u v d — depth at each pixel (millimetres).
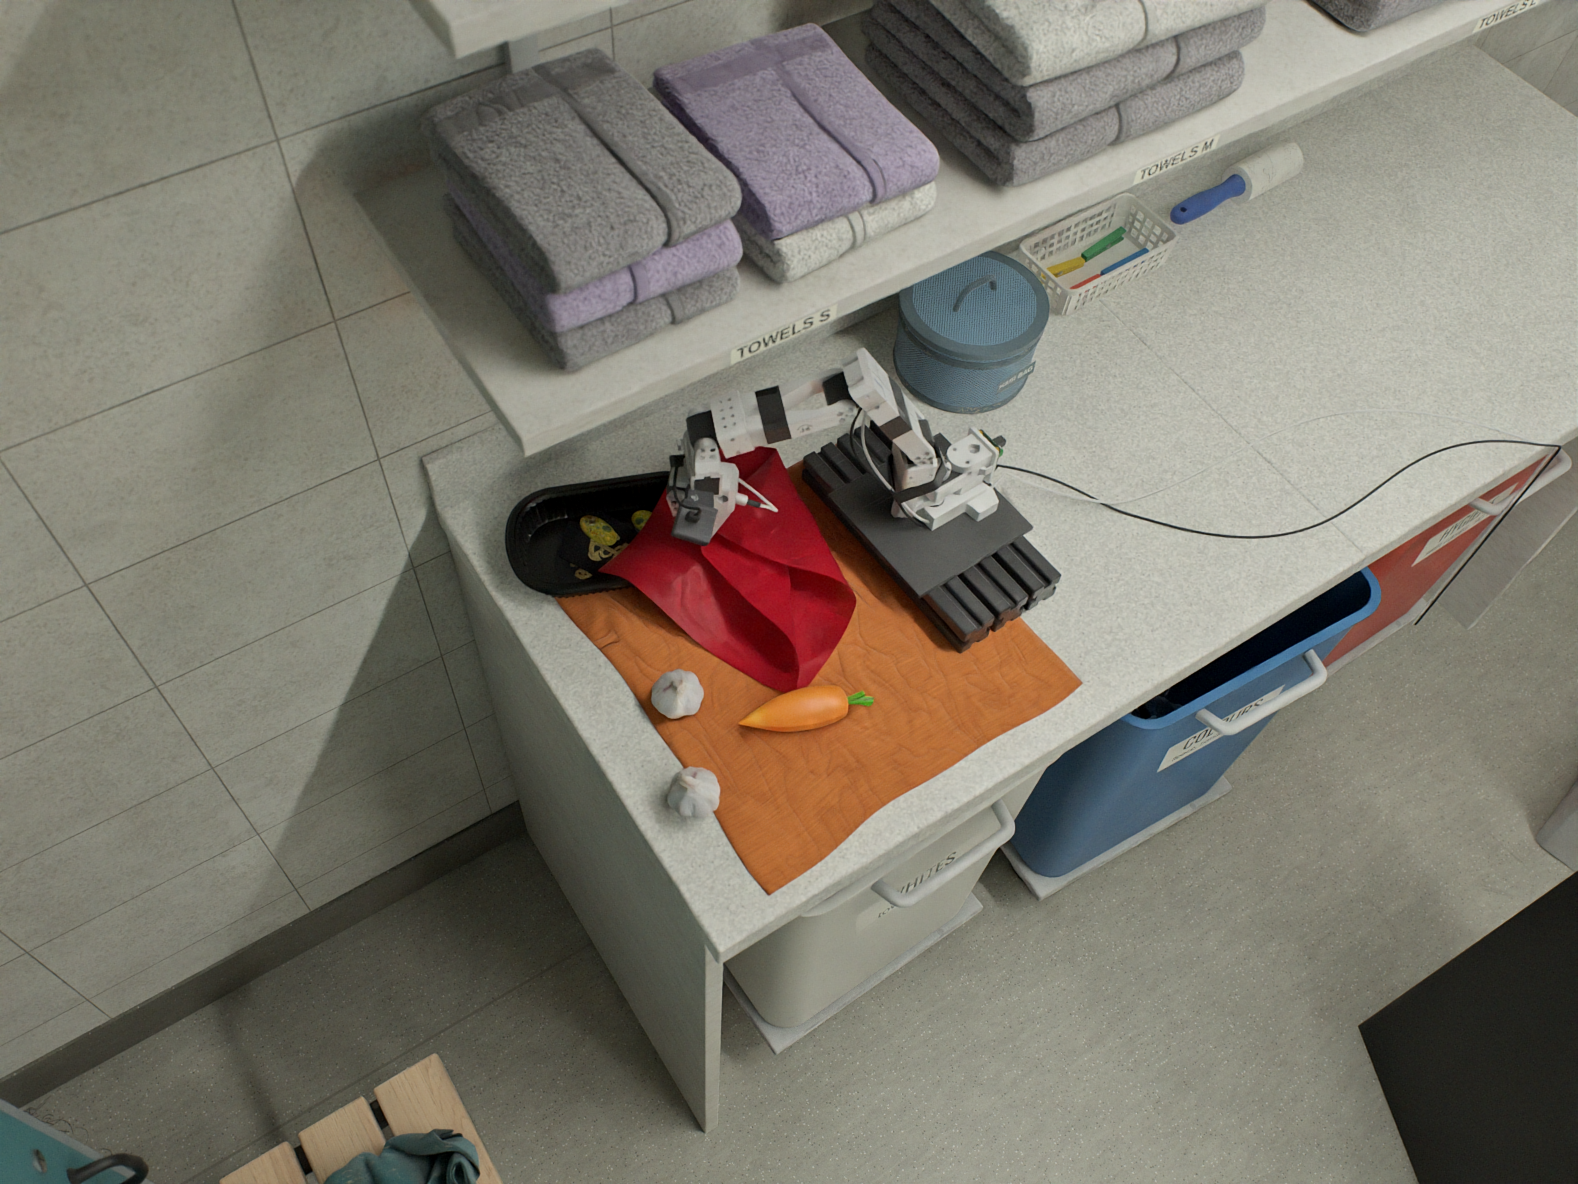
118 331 1124
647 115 1024
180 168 1048
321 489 1397
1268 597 1490
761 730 1371
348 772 1826
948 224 1148
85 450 1194
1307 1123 2061
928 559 1438
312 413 1312
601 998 2114
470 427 1455
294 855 1907
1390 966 2202
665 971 1615
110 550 1296
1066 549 1513
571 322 990
